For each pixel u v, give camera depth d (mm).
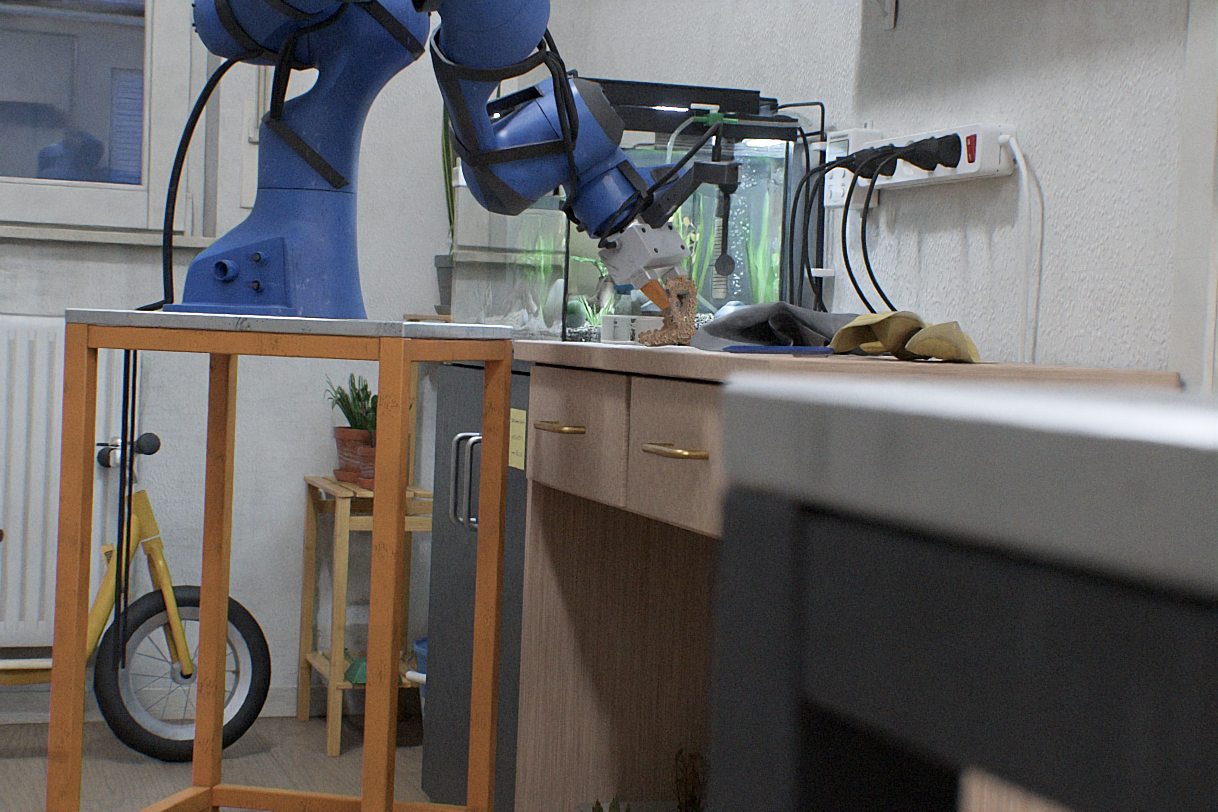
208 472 2583
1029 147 2223
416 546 4189
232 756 3739
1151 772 209
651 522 2626
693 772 2540
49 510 3866
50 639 3874
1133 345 2020
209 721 2588
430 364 4182
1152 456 207
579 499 2597
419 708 4192
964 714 245
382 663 2159
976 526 240
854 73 2653
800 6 2828
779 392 295
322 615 4139
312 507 4067
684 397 2033
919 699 256
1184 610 205
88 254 3980
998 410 237
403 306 4161
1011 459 233
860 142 2557
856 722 294
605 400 2274
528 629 2584
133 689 4027
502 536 2506
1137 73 2030
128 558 2461
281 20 2259
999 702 237
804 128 2801
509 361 2501
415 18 2332
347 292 2338
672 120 2664
